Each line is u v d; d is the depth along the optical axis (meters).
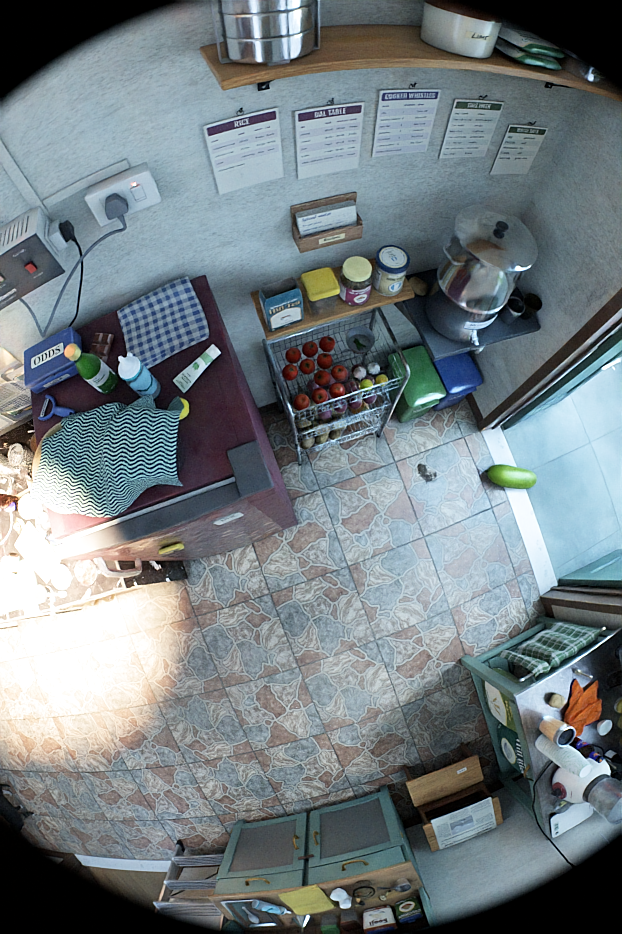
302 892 1.023
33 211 0.597
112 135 0.543
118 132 0.543
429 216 1.121
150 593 2.076
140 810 1.772
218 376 0.951
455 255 1.017
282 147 0.737
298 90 0.591
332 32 0.427
